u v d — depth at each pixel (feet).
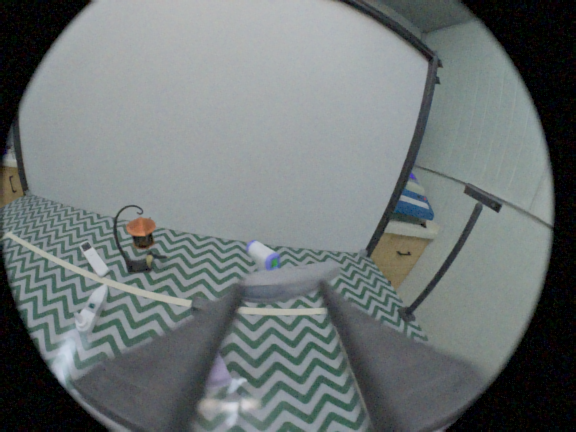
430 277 2.972
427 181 3.485
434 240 3.095
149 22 0.950
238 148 1.742
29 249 0.756
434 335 2.338
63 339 0.480
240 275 1.710
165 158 1.662
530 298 0.781
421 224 3.148
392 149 1.942
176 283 1.387
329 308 0.309
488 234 1.840
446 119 2.833
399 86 1.586
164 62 1.222
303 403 0.730
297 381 0.880
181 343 0.171
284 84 1.517
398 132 1.850
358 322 0.221
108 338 0.705
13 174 1.212
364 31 1.269
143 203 1.827
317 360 1.050
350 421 0.595
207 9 1.026
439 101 2.951
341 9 1.137
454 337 1.883
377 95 1.632
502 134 1.506
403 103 1.686
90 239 1.357
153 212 1.896
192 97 1.448
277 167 1.883
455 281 2.337
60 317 0.579
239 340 1.099
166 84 1.334
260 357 1.011
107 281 1.082
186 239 1.956
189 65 1.294
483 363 1.069
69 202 1.590
